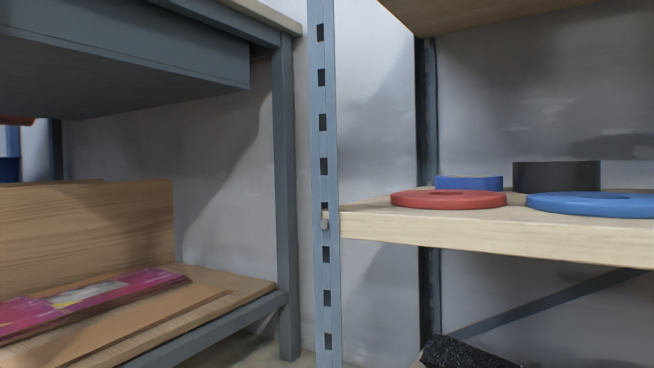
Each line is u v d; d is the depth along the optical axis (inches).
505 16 25.58
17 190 31.48
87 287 33.09
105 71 26.01
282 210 35.21
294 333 35.73
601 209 12.38
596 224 11.17
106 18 22.79
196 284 34.67
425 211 15.03
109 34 22.94
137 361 23.11
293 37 36.52
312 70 16.15
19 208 31.59
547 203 13.86
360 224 15.25
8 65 23.90
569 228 11.31
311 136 16.31
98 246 37.09
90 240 36.45
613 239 10.73
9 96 33.71
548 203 13.82
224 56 31.07
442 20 26.01
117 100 37.11
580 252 11.18
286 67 35.03
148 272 37.33
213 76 30.03
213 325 28.04
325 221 15.88
